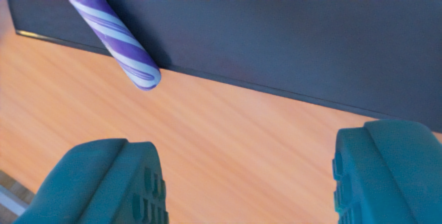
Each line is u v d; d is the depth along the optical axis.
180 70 0.325
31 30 0.347
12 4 0.342
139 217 0.077
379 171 0.075
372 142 0.084
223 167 0.367
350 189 0.080
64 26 0.337
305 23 0.283
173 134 0.367
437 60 0.270
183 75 0.339
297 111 0.325
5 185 1.815
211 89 0.338
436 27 0.262
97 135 0.391
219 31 0.303
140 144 0.091
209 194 0.384
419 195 0.066
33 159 0.428
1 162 0.443
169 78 0.344
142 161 0.085
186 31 0.310
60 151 0.413
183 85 0.343
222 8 0.295
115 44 0.315
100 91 0.369
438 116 0.285
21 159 0.433
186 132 0.362
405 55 0.274
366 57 0.282
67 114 0.390
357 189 0.074
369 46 0.278
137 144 0.091
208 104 0.344
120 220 0.070
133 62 0.318
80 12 0.312
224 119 0.346
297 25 0.285
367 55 0.281
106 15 0.311
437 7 0.257
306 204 0.359
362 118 0.313
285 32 0.290
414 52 0.272
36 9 0.337
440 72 0.273
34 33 0.348
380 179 0.072
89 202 0.073
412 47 0.271
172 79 0.344
